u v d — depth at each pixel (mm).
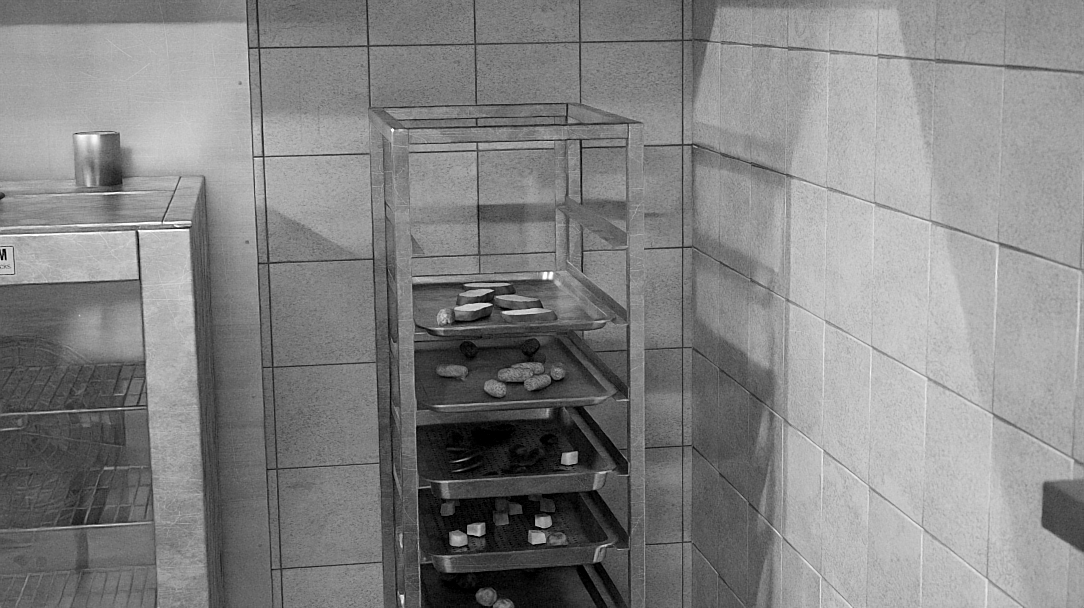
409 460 2718
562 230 3269
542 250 3355
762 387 2959
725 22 3094
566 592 3012
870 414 2433
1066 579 1852
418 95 3264
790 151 2747
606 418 3435
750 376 3029
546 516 3030
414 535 2741
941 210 2147
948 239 2129
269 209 3256
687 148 3367
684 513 3496
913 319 2255
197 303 2585
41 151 3170
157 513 2530
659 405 3448
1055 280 1847
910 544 2300
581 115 3070
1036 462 1912
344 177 3268
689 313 3426
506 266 3349
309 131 3243
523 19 3272
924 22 2177
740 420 3108
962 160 2077
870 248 2404
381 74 3246
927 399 2219
